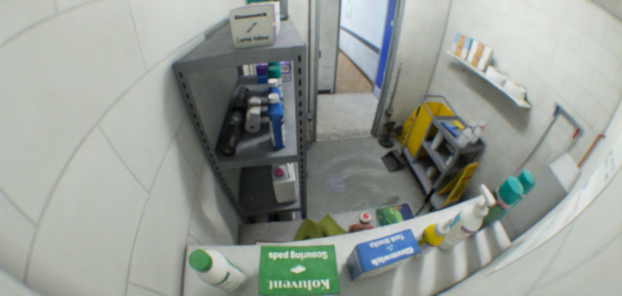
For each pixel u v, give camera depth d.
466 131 1.529
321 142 2.900
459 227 0.375
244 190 1.161
